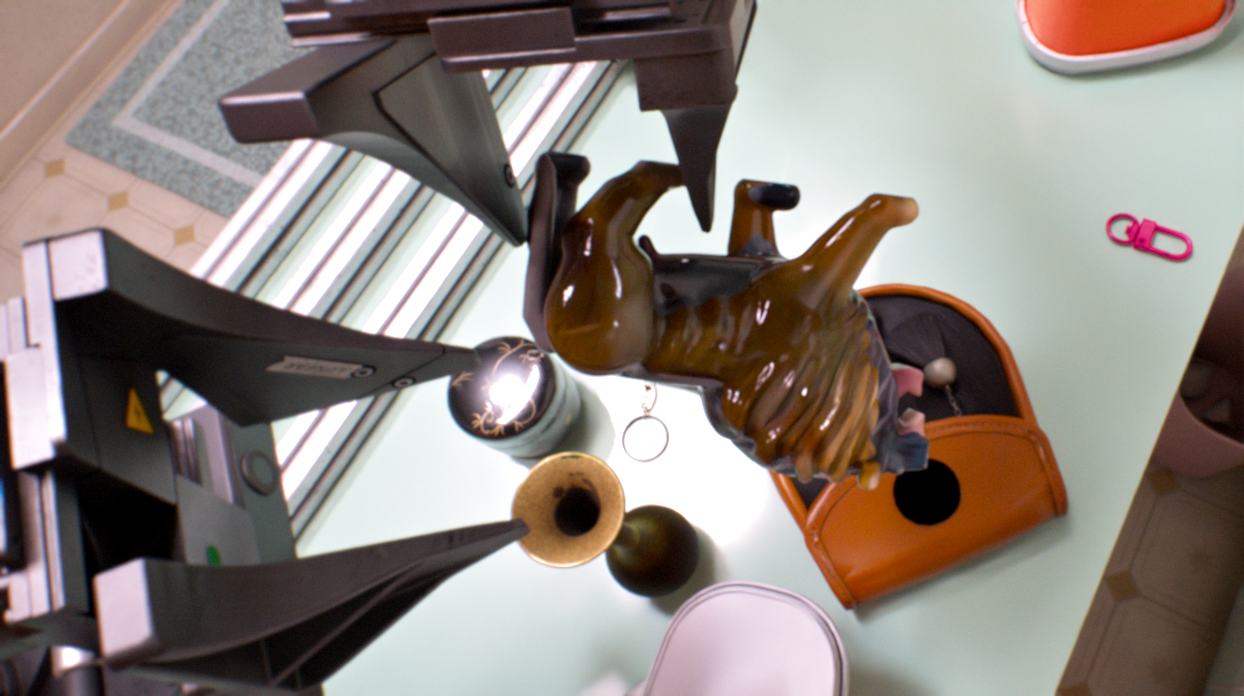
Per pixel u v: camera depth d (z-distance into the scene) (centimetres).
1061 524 55.0
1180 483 125.4
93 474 22.0
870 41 69.3
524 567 56.5
